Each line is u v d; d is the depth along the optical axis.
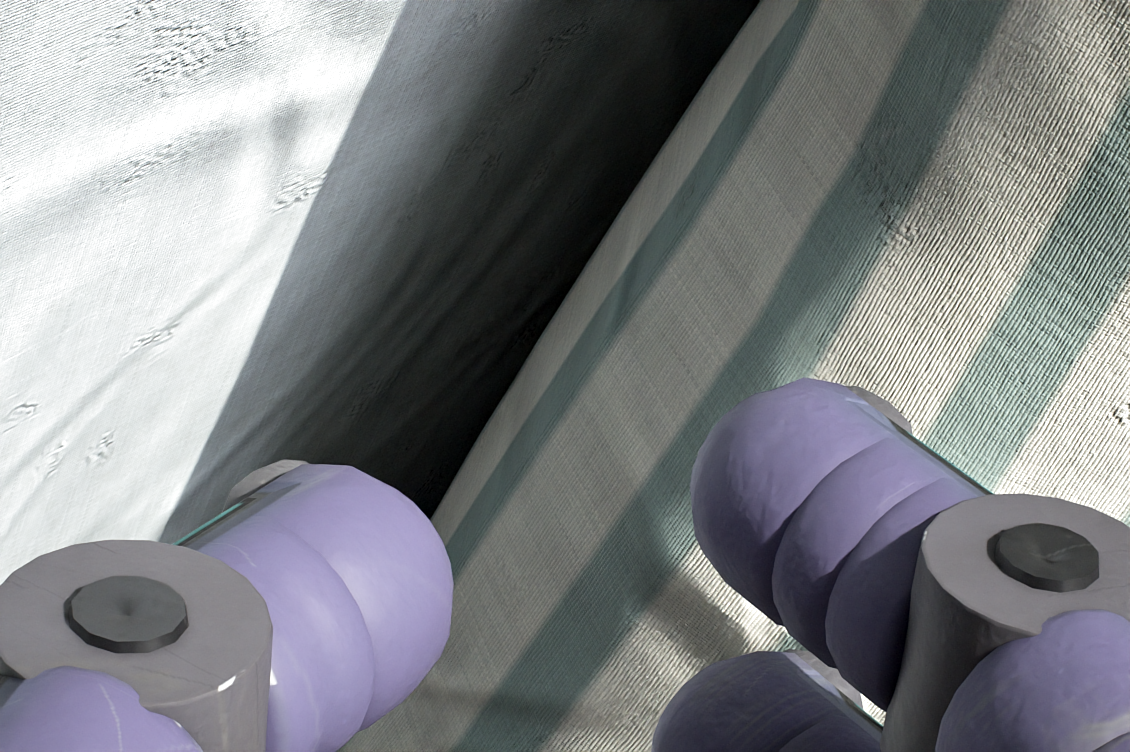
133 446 0.324
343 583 0.125
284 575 0.123
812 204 0.269
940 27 0.250
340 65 0.282
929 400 0.270
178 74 0.260
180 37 0.254
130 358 0.304
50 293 0.278
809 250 0.270
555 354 0.317
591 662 0.304
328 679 0.123
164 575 0.121
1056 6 0.241
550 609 0.309
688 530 0.289
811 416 0.125
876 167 0.261
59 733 0.110
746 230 0.277
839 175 0.265
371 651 0.126
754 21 0.287
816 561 0.121
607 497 0.299
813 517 0.122
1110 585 0.116
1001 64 0.247
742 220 0.277
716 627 0.294
